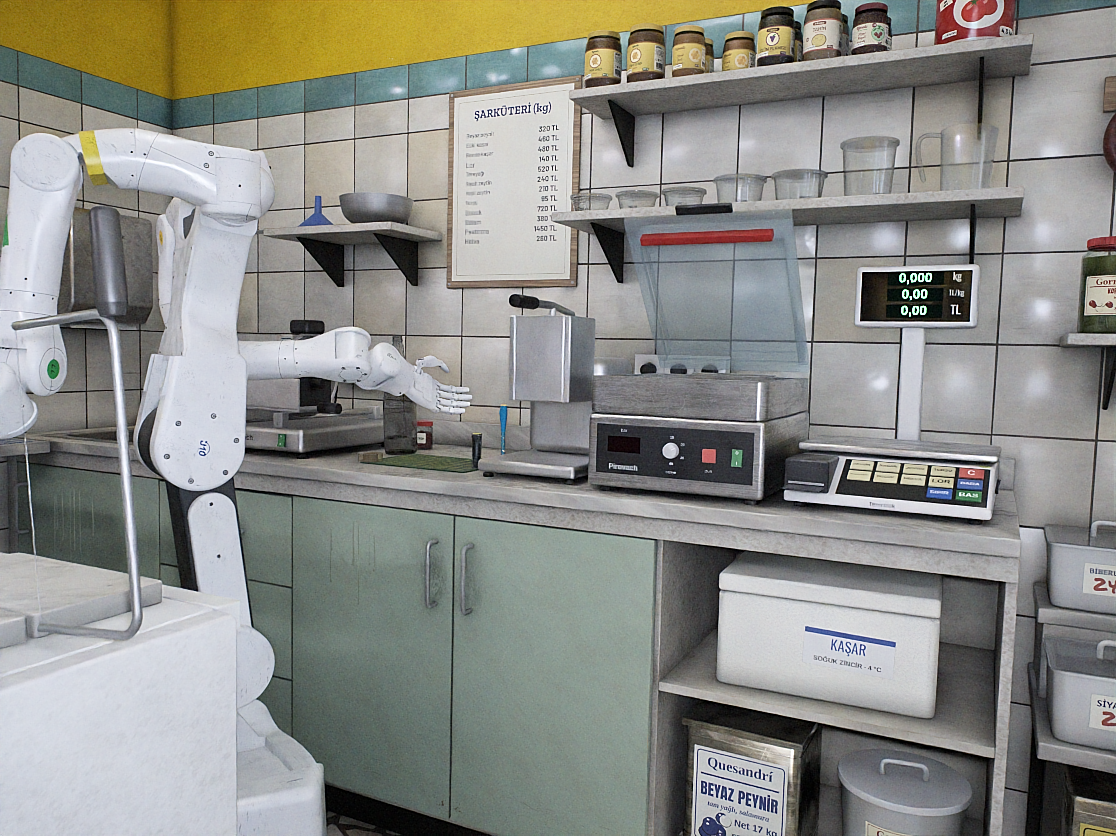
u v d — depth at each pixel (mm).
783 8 1925
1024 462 1931
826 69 1879
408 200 2476
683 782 1915
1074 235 1865
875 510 1634
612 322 2349
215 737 835
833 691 1636
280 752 1813
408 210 2490
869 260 2051
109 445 2372
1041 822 1556
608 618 1745
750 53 2051
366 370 1825
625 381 1737
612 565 1734
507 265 2470
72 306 2623
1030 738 1957
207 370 1560
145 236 2822
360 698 2040
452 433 2577
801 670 1658
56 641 757
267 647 1661
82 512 2448
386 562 1984
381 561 1990
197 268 1571
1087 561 1698
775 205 1897
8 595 814
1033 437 1922
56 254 1313
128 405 2947
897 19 1995
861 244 2057
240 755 1840
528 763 1846
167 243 1772
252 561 2169
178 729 796
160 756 780
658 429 1712
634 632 1721
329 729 2087
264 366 1803
